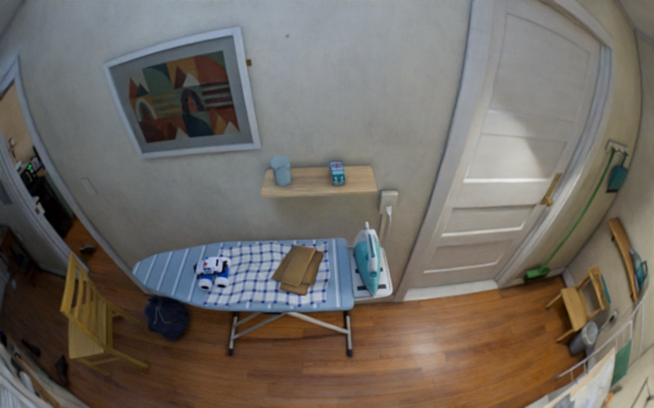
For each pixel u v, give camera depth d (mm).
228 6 628
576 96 788
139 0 568
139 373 1427
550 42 658
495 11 634
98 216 1287
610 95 612
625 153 803
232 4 624
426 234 1289
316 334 1709
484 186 1189
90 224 1322
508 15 639
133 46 678
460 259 1662
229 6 628
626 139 752
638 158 719
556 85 783
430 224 1235
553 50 678
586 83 714
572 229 1235
